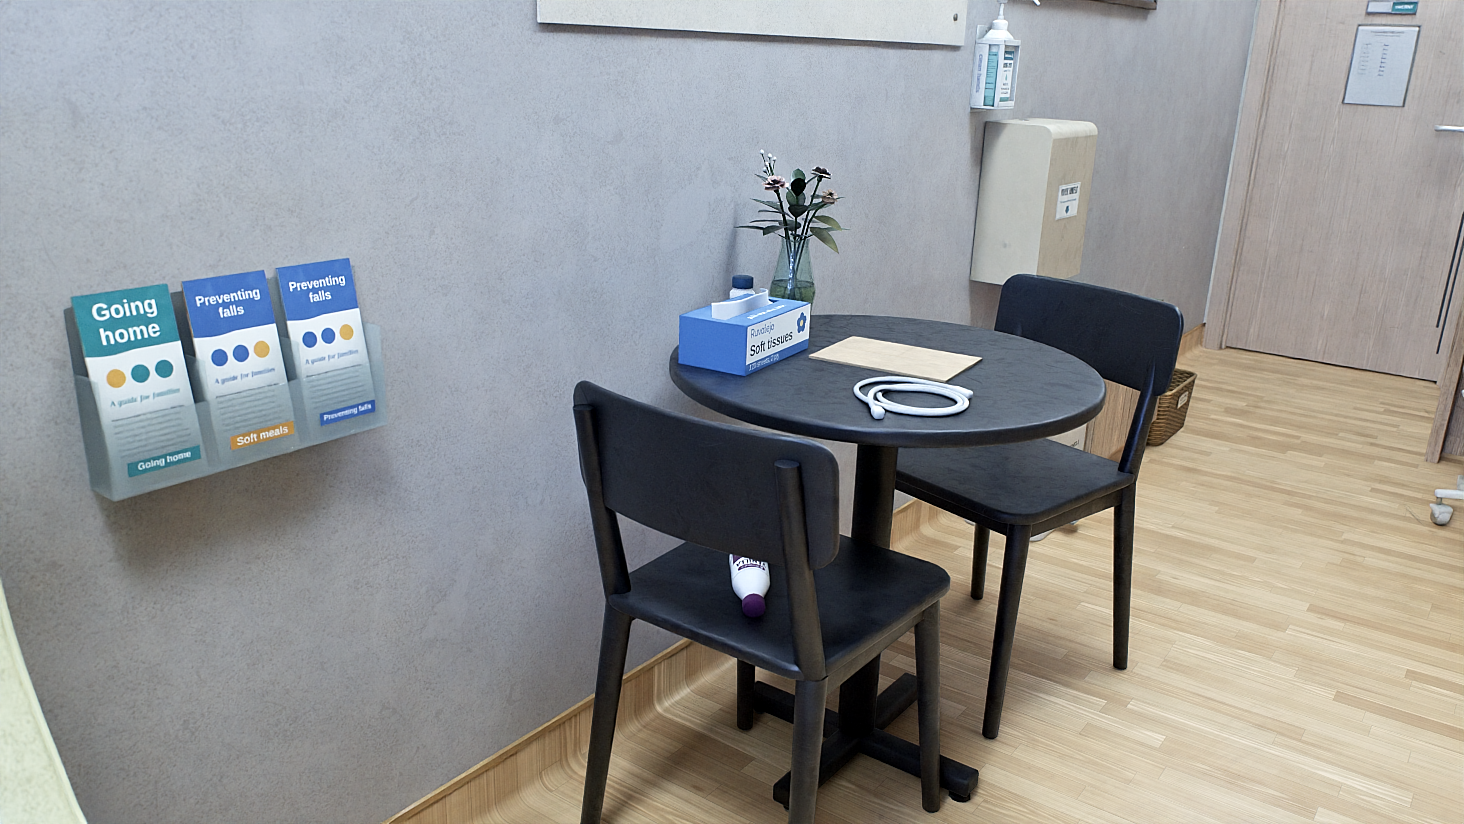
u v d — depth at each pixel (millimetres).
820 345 1950
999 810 1948
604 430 1536
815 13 2132
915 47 2482
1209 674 2410
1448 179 4554
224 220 1286
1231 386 4577
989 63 2708
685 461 1443
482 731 1818
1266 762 2113
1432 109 4529
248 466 1377
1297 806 1991
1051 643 2511
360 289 1453
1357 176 4736
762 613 1627
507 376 1696
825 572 1784
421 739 1712
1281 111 4843
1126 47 3567
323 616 1515
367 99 1402
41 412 1170
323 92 1351
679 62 1860
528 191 1651
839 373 1786
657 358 1979
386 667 1624
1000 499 2102
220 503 1357
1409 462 3770
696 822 1887
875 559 1832
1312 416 4226
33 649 1215
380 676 1619
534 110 1627
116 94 1163
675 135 1891
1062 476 2233
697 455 1428
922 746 1880
